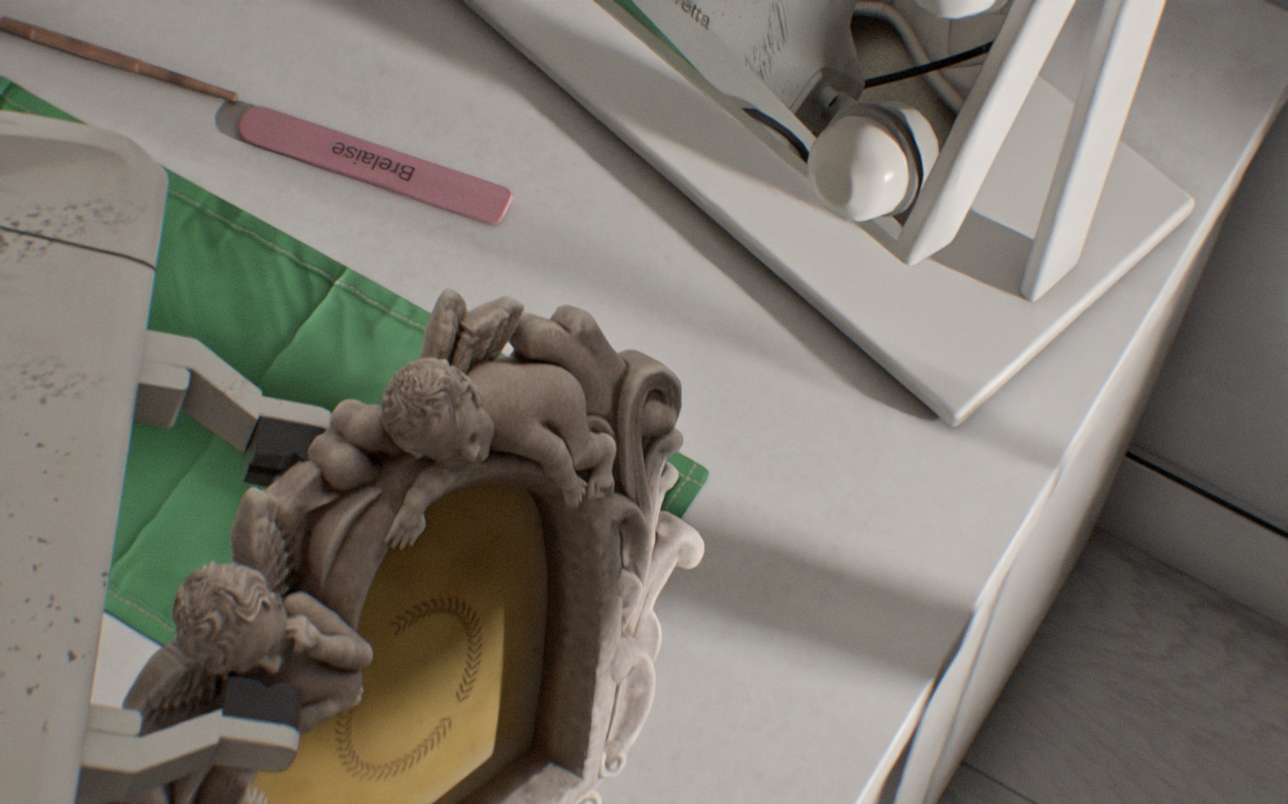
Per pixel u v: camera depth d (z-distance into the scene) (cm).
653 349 96.3
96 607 52.7
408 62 102.6
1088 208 92.2
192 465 93.5
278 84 102.0
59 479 53.6
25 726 51.0
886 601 91.4
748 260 98.3
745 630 90.7
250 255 97.9
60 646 51.9
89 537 53.3
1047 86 100.9
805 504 93.2
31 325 55.0
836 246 97.1
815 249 97.1
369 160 99.9
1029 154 99.3
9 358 54.5
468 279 97.7
